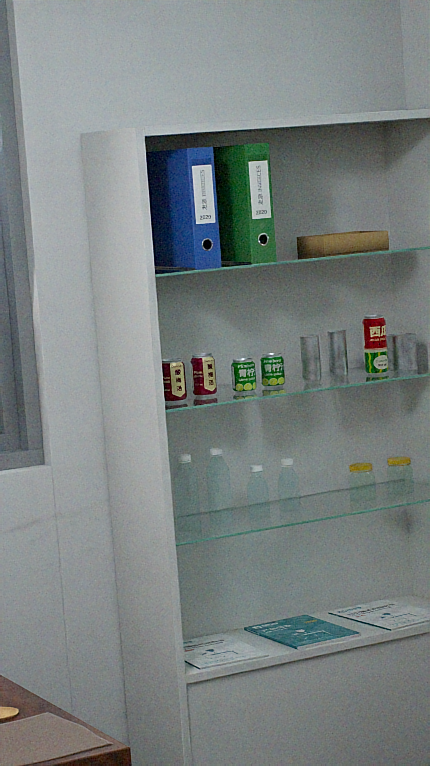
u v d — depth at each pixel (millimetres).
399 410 5708
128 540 5206
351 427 5633
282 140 5455
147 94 5266
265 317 5470
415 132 5467
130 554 5206
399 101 5652
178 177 5034
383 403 5680
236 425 5450
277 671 5185
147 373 4971
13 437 5264
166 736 5138
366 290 5624
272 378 5258
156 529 5036
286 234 5483
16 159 5152
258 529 5118
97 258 5166
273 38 5439
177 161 5028
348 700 5299
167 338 5327
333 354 5363
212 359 5167
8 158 5141
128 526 5195
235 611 5492
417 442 5651
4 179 5147
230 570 5475
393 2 5618
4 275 5218
